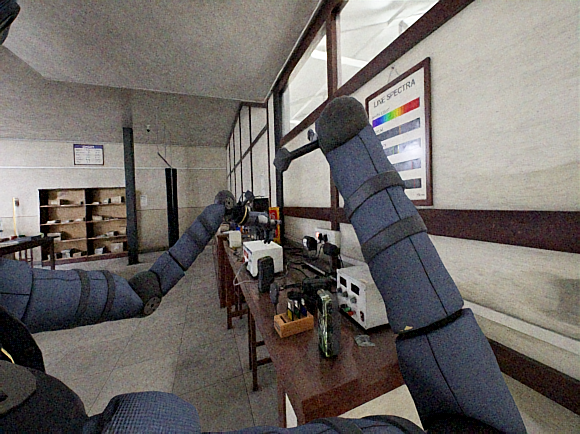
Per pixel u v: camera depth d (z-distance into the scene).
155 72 2.802
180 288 4.121
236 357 2.193
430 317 0.194
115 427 0.069
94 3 1.917
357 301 0.770
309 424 0.125
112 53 2.584
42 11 2.137
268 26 1.796
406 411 0.669
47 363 2.250
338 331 0.624
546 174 0.577
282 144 2.429
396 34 3.034
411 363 0.202
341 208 1.416
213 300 3.529
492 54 0.675
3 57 3.112
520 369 0.623
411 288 0.207
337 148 0.281
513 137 0.636
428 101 0.854
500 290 0.676
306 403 0.498
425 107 0.866
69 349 2.461
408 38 0.920
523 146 0.617
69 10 2.055
